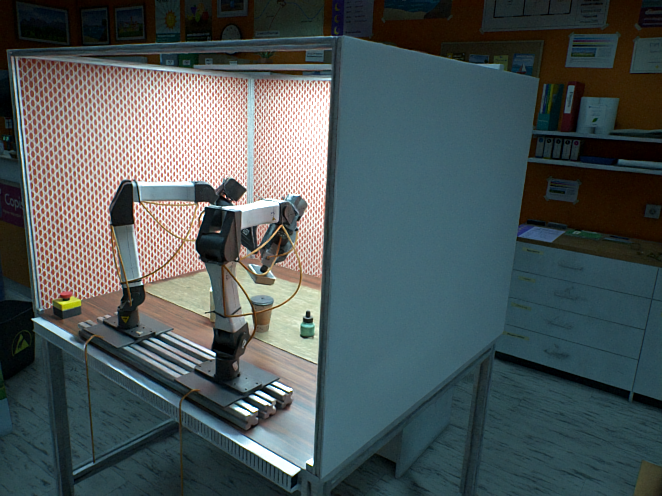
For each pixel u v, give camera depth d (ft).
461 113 4.291
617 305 10.458
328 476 3.797
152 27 19.756
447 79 3.992
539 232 11.880
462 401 10.421
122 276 5.323
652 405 10.603
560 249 10.889
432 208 4.216
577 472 8.517
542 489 8.089
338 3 15.049
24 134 5.690
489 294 5.673
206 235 4.215
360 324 3.695
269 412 4.375
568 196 12.458
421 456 8.709
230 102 7.883
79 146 6.245
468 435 6.638
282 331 6.009
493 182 5.132
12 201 13.886
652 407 10.566
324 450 3.647
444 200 4.359
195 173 7.635
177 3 18.763
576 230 12.148
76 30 22.383
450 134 4.210
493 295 5.781
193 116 7.417
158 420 9.303
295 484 3.808
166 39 19.429
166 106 7.051
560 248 10.884
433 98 3.881
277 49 3.264
